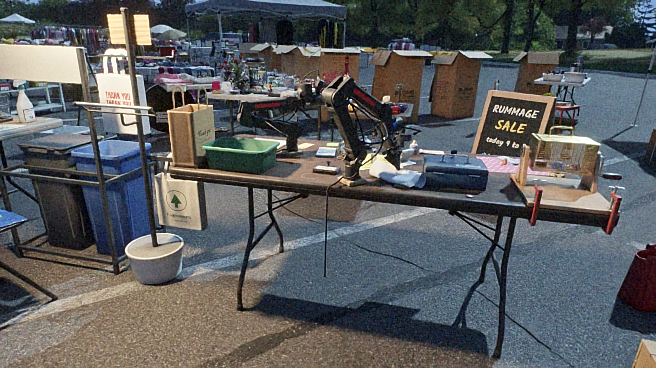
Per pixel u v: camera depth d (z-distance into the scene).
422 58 6.640
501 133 3.709
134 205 2.449
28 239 2.524
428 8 43.590
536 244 2.833
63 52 1.964
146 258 2.167
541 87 8.866
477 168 1.630
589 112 8.716
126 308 2.045
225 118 6.907
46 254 2.519
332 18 47.622
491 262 2.580
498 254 2.682
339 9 11.466
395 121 1.702
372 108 1.614
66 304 2.062
